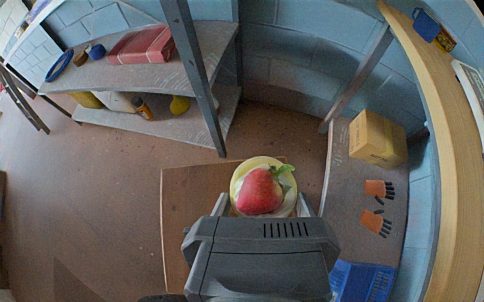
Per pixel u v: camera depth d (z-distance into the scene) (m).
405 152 0.623
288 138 1.097
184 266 0.375
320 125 1.043
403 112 0.696
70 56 0.698
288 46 0.681
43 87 0.712
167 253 0.385
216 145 0.918
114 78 0.584
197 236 0.117
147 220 1.028
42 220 1.083
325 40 0.572
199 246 0.119
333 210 0.765
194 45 0.352
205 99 0.543
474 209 0.087
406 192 0.739
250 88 1.066
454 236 0.092
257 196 0.156
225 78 1.034
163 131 1.016
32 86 0.655
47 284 0.907
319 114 1.083
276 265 0.093
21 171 1.288
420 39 0.189
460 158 0.113
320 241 0.102
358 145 0.733
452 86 0.148
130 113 1.081
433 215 0.499
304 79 0.847
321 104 0.985
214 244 0.112
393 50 0.427
